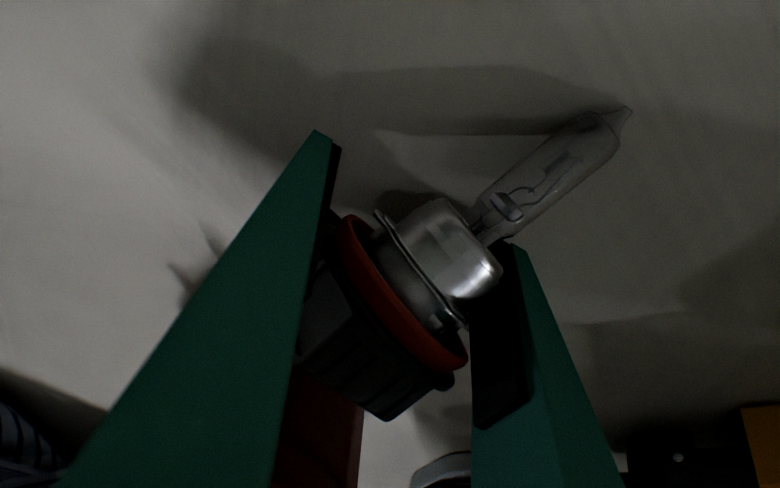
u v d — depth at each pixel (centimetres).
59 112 11.8
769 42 8.3
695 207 10.0
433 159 10.6
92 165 12.5
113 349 16.5
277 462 9.9
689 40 8.5
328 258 8.7
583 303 11.8
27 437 19.1
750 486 11.9
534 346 9.0
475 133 10.1
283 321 6.6
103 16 10.3
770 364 11.7
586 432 8.3
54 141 12.3
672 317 11.6
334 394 12.0
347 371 9.0
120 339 16.1
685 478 12.2
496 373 9.1
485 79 9.5
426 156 10.6
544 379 8.6
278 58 10.0
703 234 10.3
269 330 6.4
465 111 9.9
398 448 16.4
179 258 13.6
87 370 17.5
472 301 9.2
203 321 6.0
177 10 9.9
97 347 16.6
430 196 11.1
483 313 10.2
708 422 13.1
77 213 13.5
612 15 8.5
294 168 8.6
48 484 18.0
